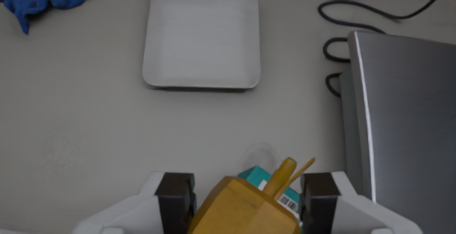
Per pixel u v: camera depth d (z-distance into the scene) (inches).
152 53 14.05
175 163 13.50
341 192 3.26
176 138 13.76
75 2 14.64
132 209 3.03
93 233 2.59
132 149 13.48
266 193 3.66
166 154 13.56
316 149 14.16
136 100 14.02
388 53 11.30
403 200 9.93
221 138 13.93
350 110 13.28
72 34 14.56
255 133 14.10
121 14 15.02
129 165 13.30
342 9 16.20
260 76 14.78
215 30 15.14
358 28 15.99
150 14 14.11
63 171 12.95
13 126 13.19
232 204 3.22
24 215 12.27
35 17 14.65
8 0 13.40
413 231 2.42
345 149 14.27
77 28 14.66
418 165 10.30
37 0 13.48
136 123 13.77
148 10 15.18
